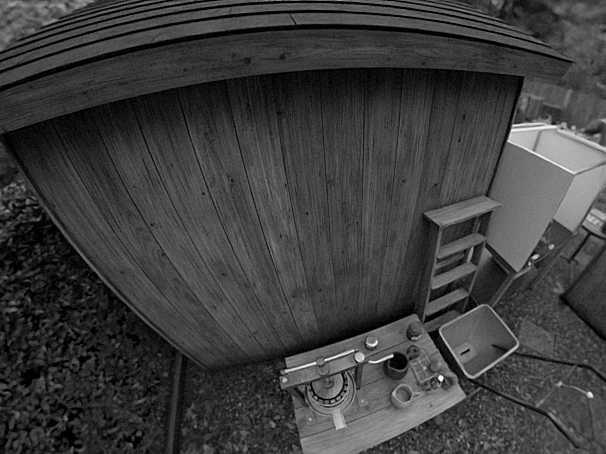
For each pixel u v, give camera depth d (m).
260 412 1.164
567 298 1.634
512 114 0.989
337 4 0.602
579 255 2.140
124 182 0.582
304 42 0.448
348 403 0.786
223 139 0.641
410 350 1.071
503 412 1.076
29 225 0.611
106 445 0.563
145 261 0.738
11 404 0.323
